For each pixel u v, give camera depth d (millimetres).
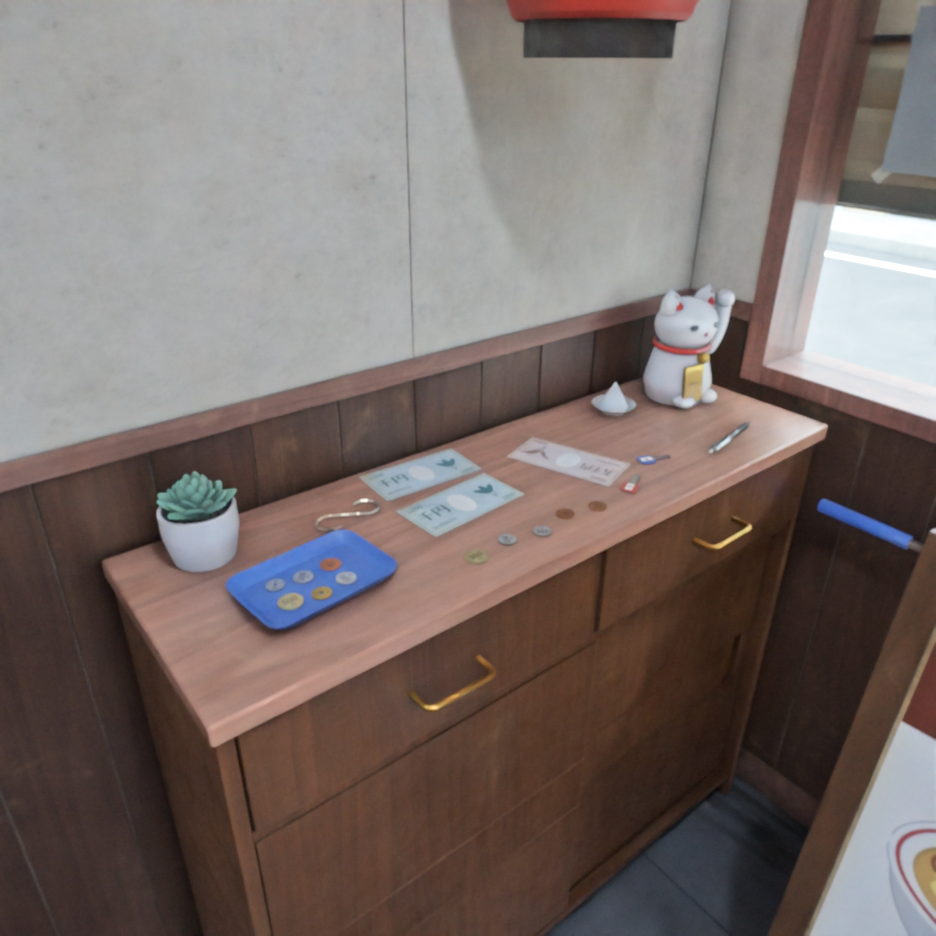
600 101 1078
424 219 969
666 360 1228
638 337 1331
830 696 1386
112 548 873
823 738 1425
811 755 1459
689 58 1156
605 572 964
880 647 1280
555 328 1184
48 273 729
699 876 1425
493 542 896
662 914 1361
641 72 1106
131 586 817
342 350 966
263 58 778
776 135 1171
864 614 1286
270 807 742
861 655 1313
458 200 991
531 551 880
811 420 1205
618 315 1267
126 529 875
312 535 906
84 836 996
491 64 946
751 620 1385
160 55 720
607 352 1294
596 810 1274
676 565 1073
